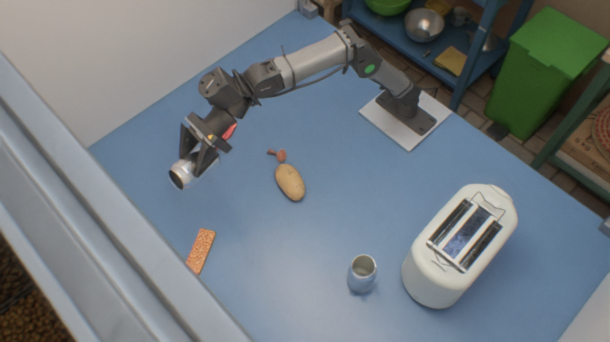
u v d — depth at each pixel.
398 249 1.242
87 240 0.199
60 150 0.211
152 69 1.391
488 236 1.105
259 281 1.202
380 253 1.237
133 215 0.195
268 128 1.435
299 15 1.674
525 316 1.155
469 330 1.139
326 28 1.641
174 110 1.471
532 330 1.138
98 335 0.172
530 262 1.222
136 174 1.359
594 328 0.953
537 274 1.206
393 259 1.228
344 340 1.130
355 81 1.523
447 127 1.432
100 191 0.201
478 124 2.473
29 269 0.184
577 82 2.321
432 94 2.575
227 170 1.363
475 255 1.206
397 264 1.222
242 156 1.386
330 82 1.522
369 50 1.057
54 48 1.128
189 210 1.302
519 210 1.295
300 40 1.614
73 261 0.186
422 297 1.112
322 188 1.332
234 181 1.345
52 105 1.225
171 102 1.487
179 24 1.355
